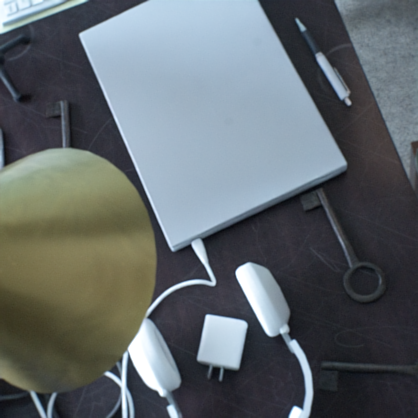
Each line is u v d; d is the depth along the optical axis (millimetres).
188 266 1009
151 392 965
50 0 1171
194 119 1052
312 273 978
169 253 1019
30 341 496
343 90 1041
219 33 1088
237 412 939
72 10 1170
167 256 1018
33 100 1130
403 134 1821
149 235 527
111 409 966
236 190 1009
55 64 1144
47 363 514
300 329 958
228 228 1016
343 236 977
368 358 933
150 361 904
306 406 893
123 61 1100
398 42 1899
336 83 1045
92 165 542
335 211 999
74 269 492
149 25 1112
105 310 507
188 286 1000
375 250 974
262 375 948
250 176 1011
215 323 954
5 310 476
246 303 980
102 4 1164
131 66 1096
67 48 1149
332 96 1051
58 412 976
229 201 1005
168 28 1105
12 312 479
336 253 981
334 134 1033
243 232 1011
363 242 980
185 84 1072
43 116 1119
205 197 1013
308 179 997
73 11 1169
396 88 1861
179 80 1075
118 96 1084
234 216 998
